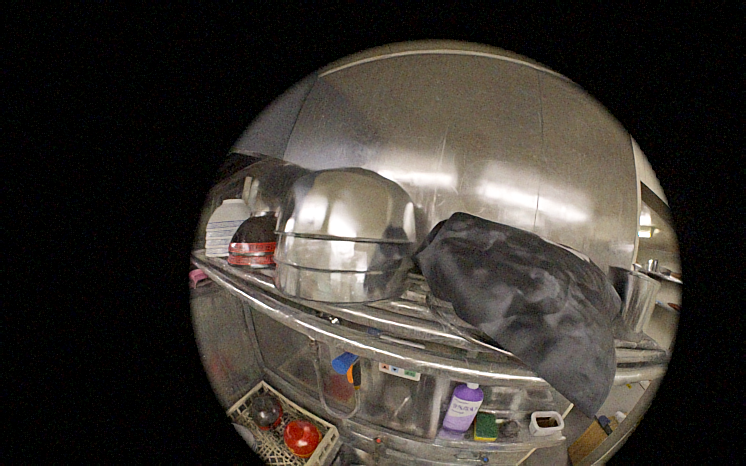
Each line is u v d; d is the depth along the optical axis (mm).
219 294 411
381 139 386
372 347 150
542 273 151
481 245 184
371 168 408
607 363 126
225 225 267
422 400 553
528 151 348
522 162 359
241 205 317
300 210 170
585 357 127
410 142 381
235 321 505
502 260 166
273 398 592
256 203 477
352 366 465
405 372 504
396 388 554
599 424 928
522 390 498
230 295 474
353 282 210
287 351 609
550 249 159
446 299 204
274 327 591
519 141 345
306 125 386
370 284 224
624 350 178
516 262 162
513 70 269
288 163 426
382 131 379
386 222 214
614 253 367
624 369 132
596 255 379
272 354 643
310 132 393
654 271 1386
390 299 249
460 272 166
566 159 334
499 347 162
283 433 449
